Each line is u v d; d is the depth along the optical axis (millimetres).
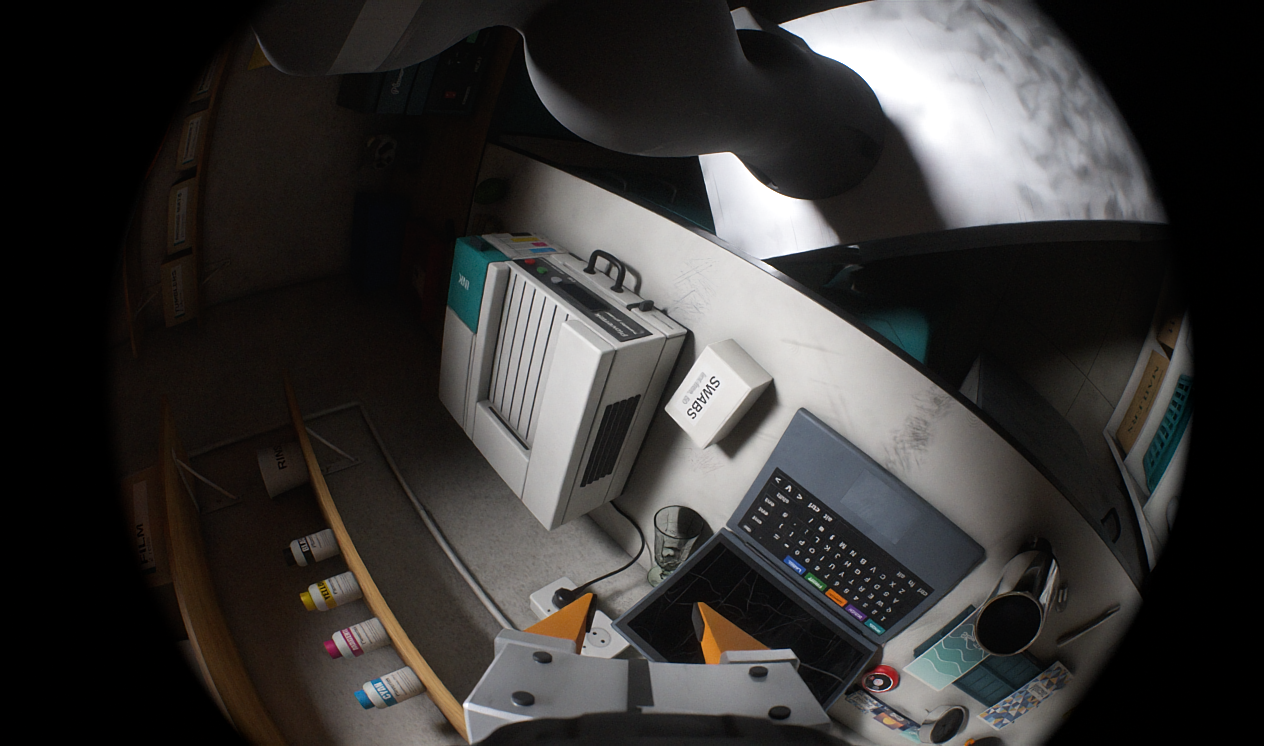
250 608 440
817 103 401
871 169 519
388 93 719
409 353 1182
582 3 227
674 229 652
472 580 708
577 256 783
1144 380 575
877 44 443
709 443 623
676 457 746
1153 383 506
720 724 56
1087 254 755
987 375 773
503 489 925
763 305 591
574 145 1180
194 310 806
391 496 800
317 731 331
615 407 637
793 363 581
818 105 404
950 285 1128
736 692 107
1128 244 604
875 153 502
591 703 97
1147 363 573
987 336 1077
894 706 538
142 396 551
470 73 826
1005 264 985
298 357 994
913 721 508
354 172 1210
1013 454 400
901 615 508
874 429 524
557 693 100
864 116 460
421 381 1108
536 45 262
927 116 442
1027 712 329
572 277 698
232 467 640
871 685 549
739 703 100
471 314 727
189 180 571
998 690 390
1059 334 895
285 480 600
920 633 505
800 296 554
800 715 90
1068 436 723
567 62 257
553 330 635
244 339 945
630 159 1358
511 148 871
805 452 575
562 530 888
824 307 537
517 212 879
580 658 124
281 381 901
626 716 53
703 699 103
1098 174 272
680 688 110
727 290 620
